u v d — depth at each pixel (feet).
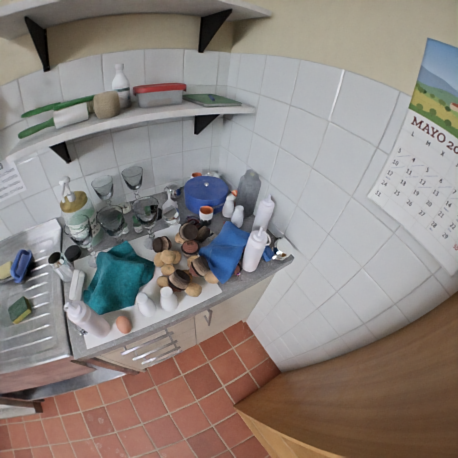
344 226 1.678
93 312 1.335
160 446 2.410
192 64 1.954
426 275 1.024
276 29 1.352
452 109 0.524
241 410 2.538
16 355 1.127
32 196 1.887
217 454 2.419
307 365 2.830
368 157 1.257
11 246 1.974
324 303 2.188
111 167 2.375
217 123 2.780
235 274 2.121
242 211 2.549
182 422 2.881
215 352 4.077
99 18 1.020
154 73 1.825
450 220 0.782
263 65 1.737
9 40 0.586
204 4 1.077
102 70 1.490
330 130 1.463
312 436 0.798
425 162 0.853
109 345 1.485
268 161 2.308
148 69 1.754
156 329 1.690
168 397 3.236
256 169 2.560
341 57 1.039
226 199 2.680
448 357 0.443
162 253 2.001
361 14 0.665
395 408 0.500
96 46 1.248
